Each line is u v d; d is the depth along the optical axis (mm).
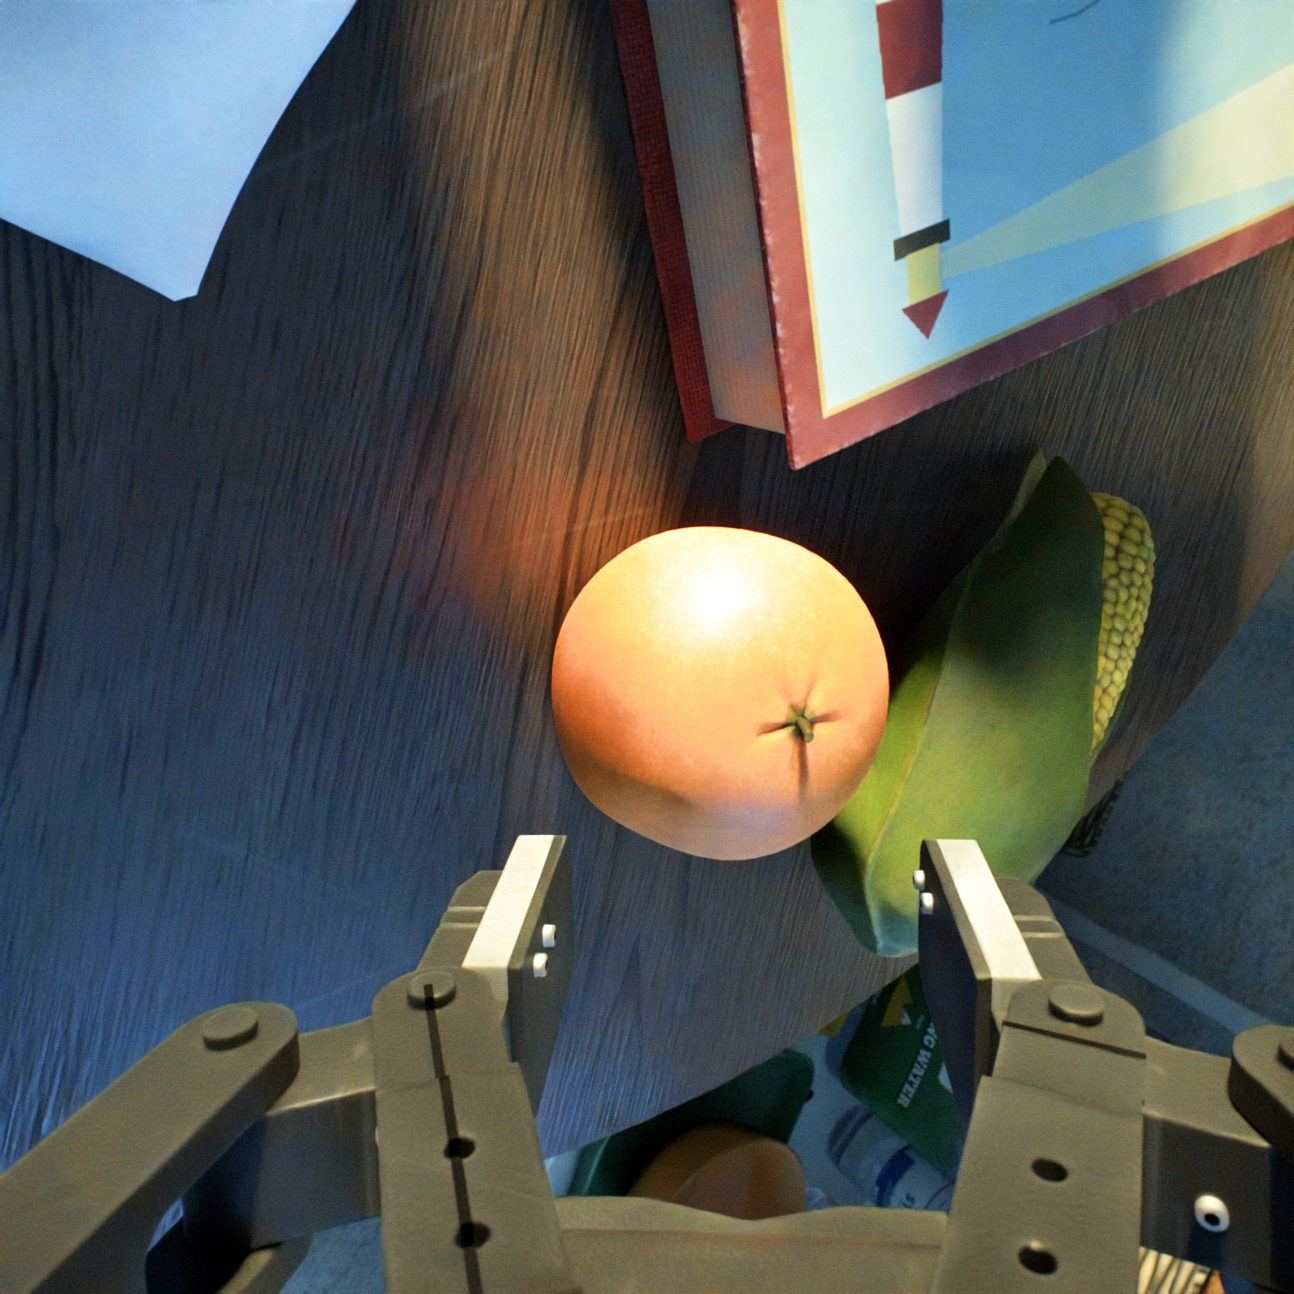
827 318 240
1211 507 416
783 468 299
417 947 278
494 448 250
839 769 243
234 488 222
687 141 244
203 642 227
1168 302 367
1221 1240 112
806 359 240
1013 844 301
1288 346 411
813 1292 87
